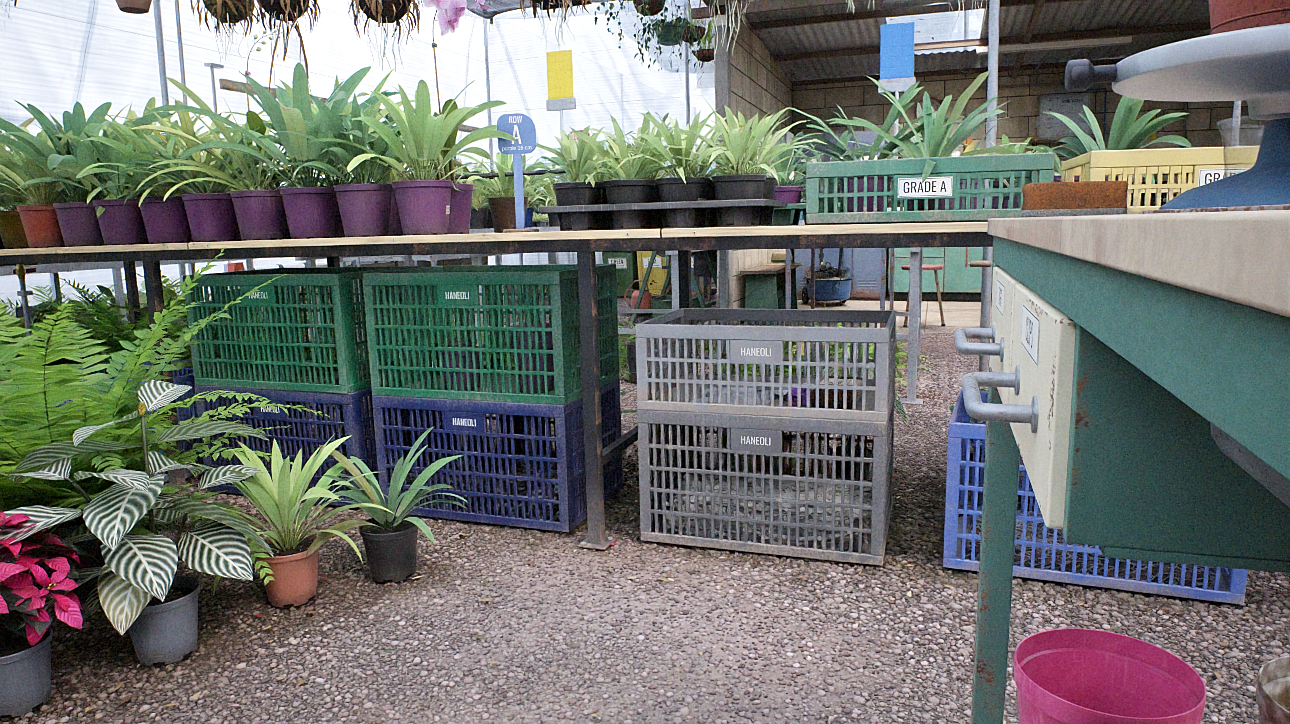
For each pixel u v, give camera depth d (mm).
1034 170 1641
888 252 8625
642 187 1951
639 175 1973
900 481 2540
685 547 2074
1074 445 398
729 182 1859
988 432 911
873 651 1540
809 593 1786
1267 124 445
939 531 2120
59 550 1405
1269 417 150
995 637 943
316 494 1632
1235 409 167
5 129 2431
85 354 2063
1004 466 910
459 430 2228
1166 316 221
